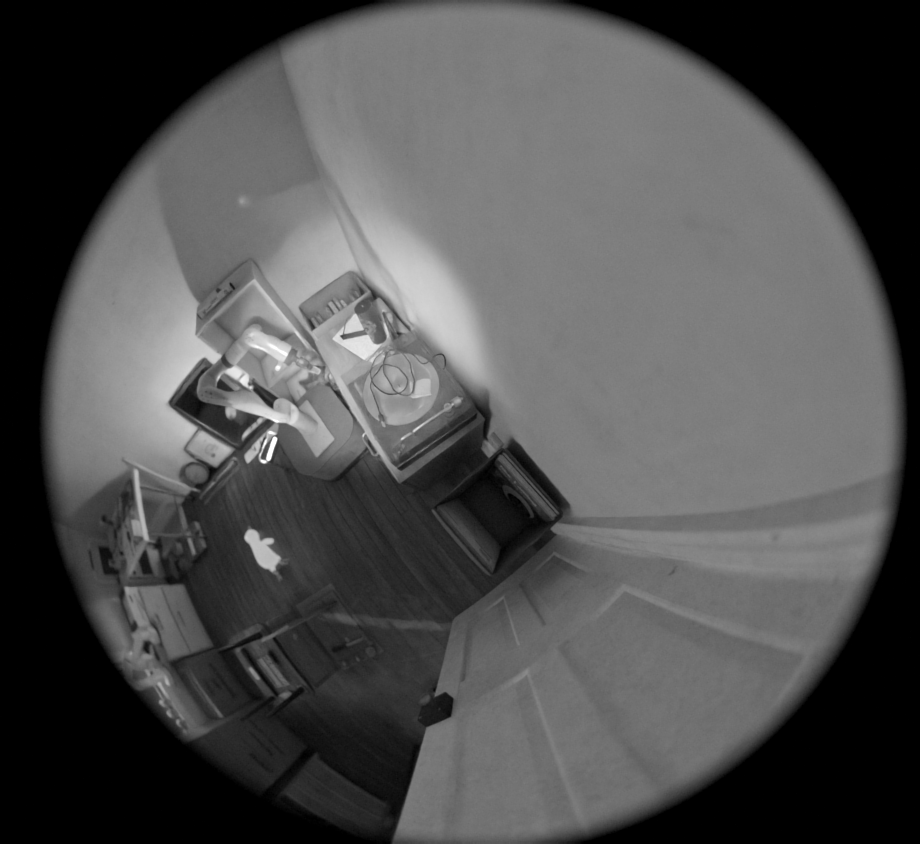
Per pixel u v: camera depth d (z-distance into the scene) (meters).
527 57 0.081
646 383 0.328
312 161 0.712
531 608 0.844
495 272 0.457
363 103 0.263
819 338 0.081
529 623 0.744
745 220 0.093
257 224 0.796
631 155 0.132
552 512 0.955
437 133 0.262
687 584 0.370
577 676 0.371
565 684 0.363
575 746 0.184
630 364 0.335
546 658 0.499
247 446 1.680
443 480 1.608
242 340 0.761
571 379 0.488
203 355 1.061
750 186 0.066
